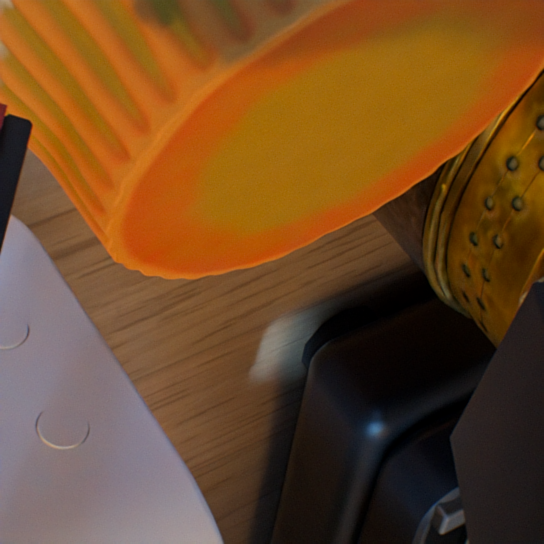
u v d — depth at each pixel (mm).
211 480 320
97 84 139
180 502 174
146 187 144
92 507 171
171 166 143
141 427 180
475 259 213
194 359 281
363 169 169
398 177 177
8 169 97
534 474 100
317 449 296
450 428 278
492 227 207
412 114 162
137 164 139
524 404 105
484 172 206
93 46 139
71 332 187
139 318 261
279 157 154
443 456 274
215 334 278
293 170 159
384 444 280
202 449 308
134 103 137
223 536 344
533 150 200
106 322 256
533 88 200
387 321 291
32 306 189
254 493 337
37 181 220
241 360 291
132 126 138
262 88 139
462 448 115
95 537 169
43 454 174
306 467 304
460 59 155
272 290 278
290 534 324
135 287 253
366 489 291
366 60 144
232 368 291
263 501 342
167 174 144
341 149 160
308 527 314
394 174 175
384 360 284
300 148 154
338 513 300
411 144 170
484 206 207
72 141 146
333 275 287
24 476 171
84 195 149
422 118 164
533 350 107
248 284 272
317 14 131
